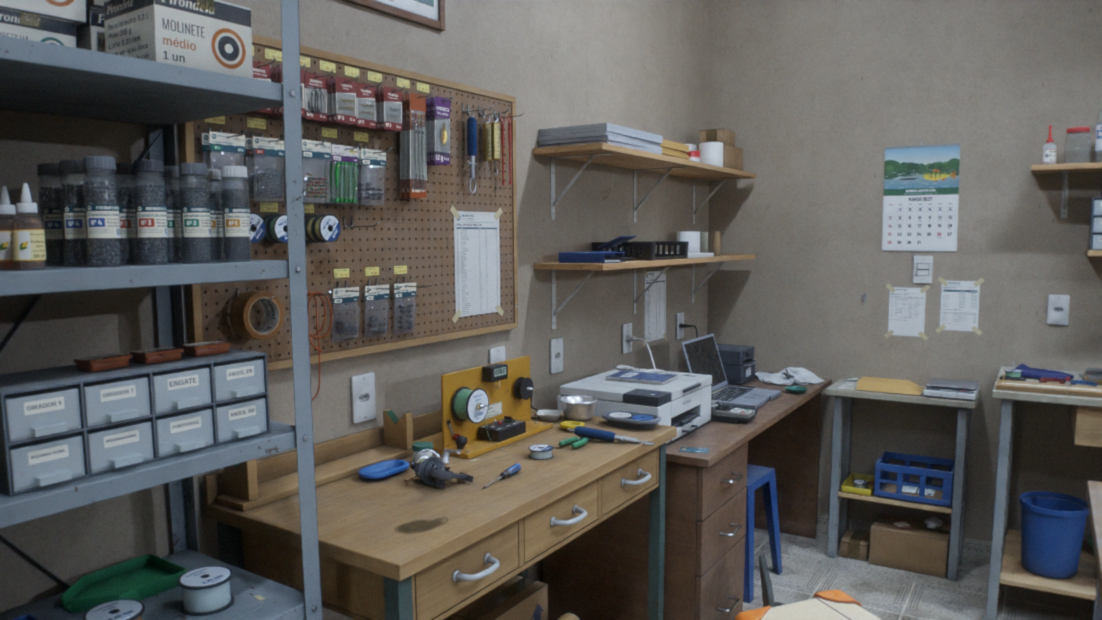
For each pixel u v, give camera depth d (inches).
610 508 77.37
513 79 95.43
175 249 47.55
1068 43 115.69
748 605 116.10
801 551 135.91
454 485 66.98
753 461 146.50
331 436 73.99
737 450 100.18
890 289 133.52
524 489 65.80
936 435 131.51
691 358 121.02
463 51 87.27
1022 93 119.83
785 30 139.11
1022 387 103.32
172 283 42.86
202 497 62.67
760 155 143.81
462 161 86.81
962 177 125.77
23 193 38.11
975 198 125.01
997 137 122.39
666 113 132.44
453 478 68.95
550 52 101.94
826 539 141.10
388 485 67.04
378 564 51.63
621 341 122.59
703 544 91.87
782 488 143.88
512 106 93.84
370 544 53.96
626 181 121.43
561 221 106.23
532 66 98.67
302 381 50.63
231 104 48.99
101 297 55.05
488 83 91.36
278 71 63.64
